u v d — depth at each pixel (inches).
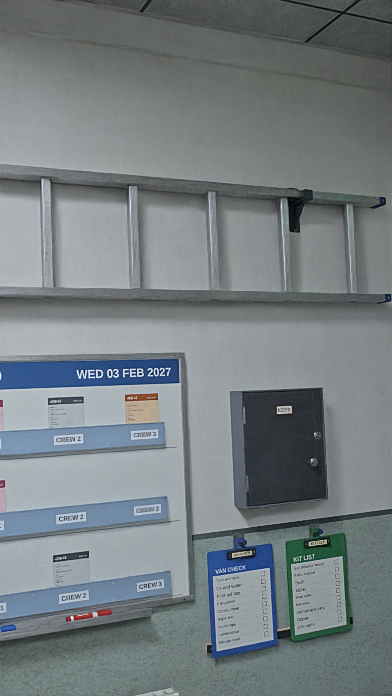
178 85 93.39
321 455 94.86
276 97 99.33
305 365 98.37
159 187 89.01
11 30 84.49
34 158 85.14
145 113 91.26
